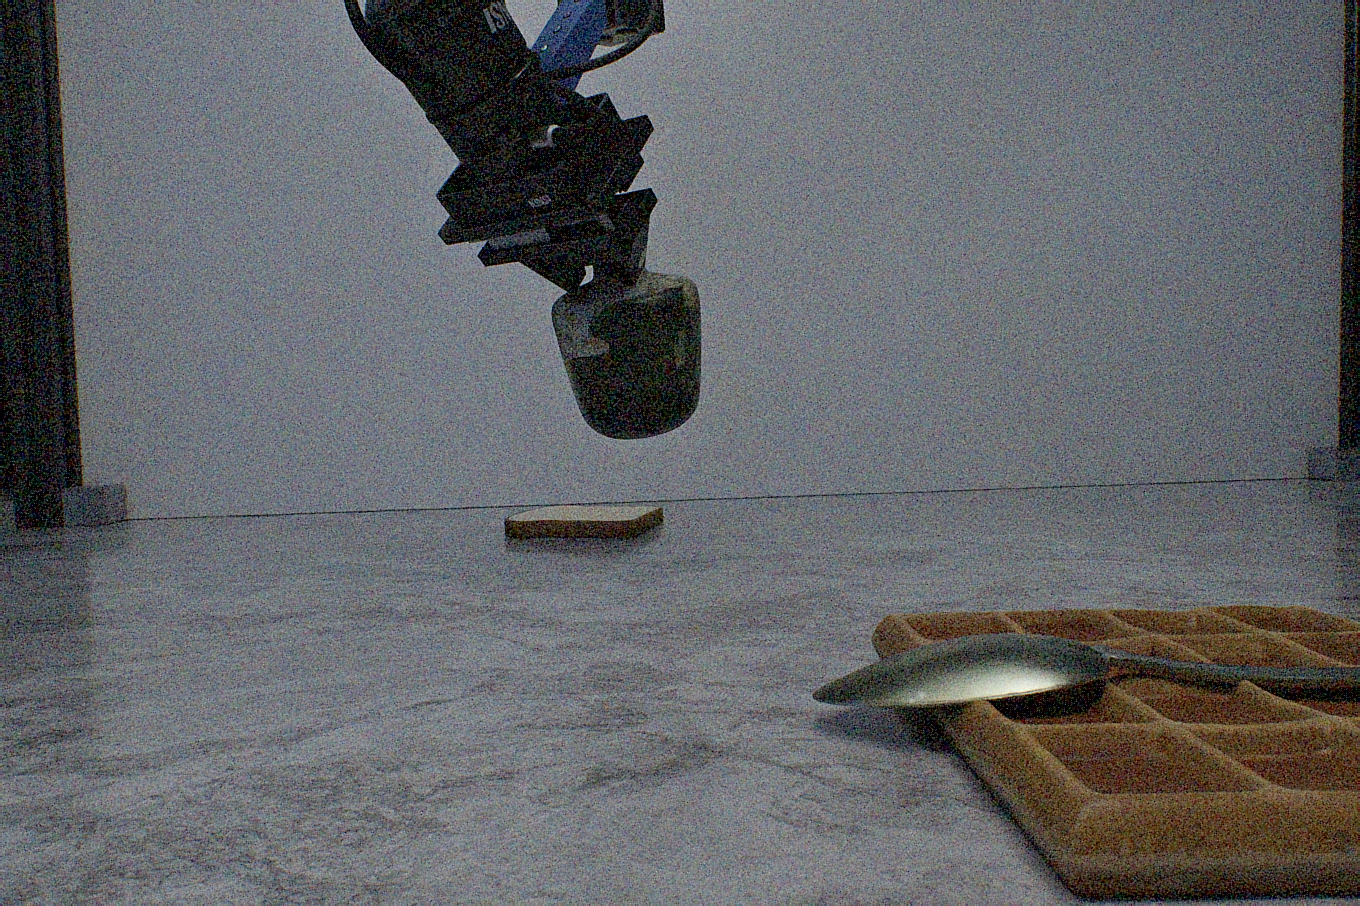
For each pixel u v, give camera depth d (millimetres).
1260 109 949
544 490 881
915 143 907
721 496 902
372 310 854
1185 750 193
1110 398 946
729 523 708
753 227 892
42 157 782
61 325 808
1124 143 933
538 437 878
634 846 185
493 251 435
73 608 440
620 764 229
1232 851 159
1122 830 161
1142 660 237
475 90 367
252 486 849
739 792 210
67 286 814
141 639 373
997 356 929
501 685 298
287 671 321
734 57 882
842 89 896
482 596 445
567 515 681
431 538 661
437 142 853
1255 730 200
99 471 832
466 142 386
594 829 193
